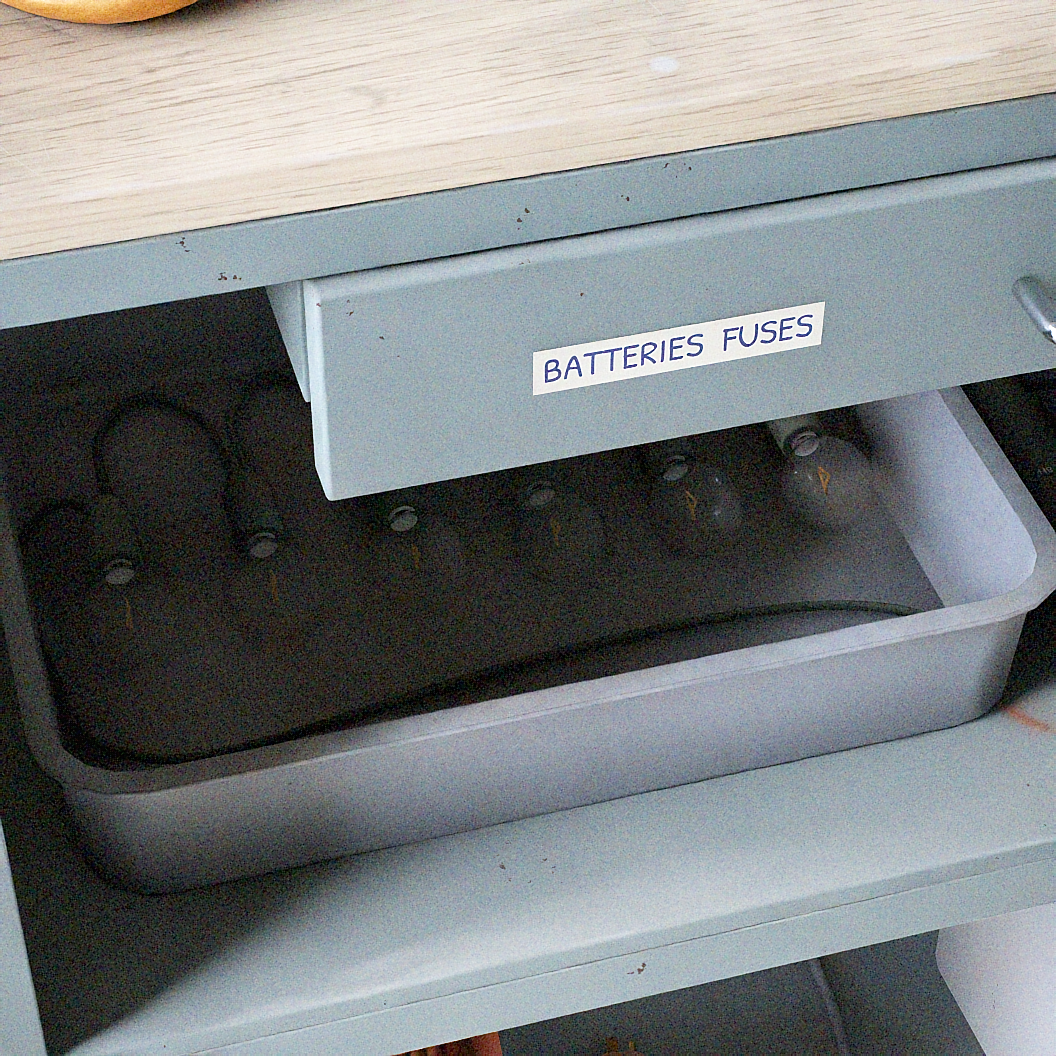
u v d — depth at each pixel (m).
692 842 0.986
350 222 0.707
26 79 0.718
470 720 0.929
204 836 0.942
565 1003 0.969
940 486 1.082
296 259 0.710
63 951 0.945
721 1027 1.456
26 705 0.934
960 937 1.395
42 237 0.683
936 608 1.079
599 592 1.085
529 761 0.965
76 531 1.112
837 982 1.480
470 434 0.762
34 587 1.083
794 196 0.745
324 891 0.967
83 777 0.908
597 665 1.053
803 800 1.002
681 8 0.748
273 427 1.164
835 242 0.753
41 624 1.066
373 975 0.938
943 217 0.758
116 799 0.918
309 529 1.113
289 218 0.701
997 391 1.119
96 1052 0.912
